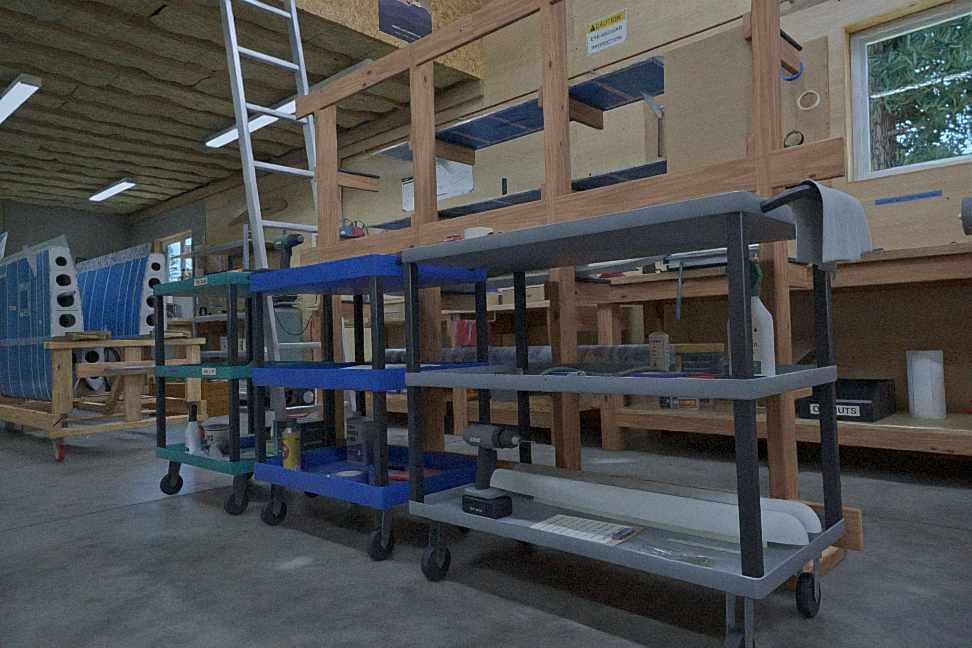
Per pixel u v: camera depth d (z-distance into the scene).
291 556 1.946
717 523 1.430
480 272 2.145
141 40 4.252
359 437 2.450
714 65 1.725
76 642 1.446
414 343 1.728
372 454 2.461
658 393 1.240
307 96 2.980
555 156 2.055
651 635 1.371
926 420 2.767
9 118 5.627
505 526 1.500
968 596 1.543
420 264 1.782
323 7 3.982
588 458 3.302
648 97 2.222
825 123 3.378
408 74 4.949
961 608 1.479
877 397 2.799
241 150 3.284
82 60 4.557
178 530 2.271
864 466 2.953
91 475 3.332
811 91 3.382
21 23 4.000
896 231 3.192
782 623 1.414
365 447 2.441
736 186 1.667
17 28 4.104
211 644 1.402
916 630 1.377
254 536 2.163
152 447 4.178
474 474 2.089
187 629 1.481
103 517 2.492
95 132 6.032
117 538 2.210
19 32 4.182
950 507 2.276
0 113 5.222
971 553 1.825
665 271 3.213
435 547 1.704
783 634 1.365
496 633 1.399
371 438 2.461
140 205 9.064
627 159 4.168
